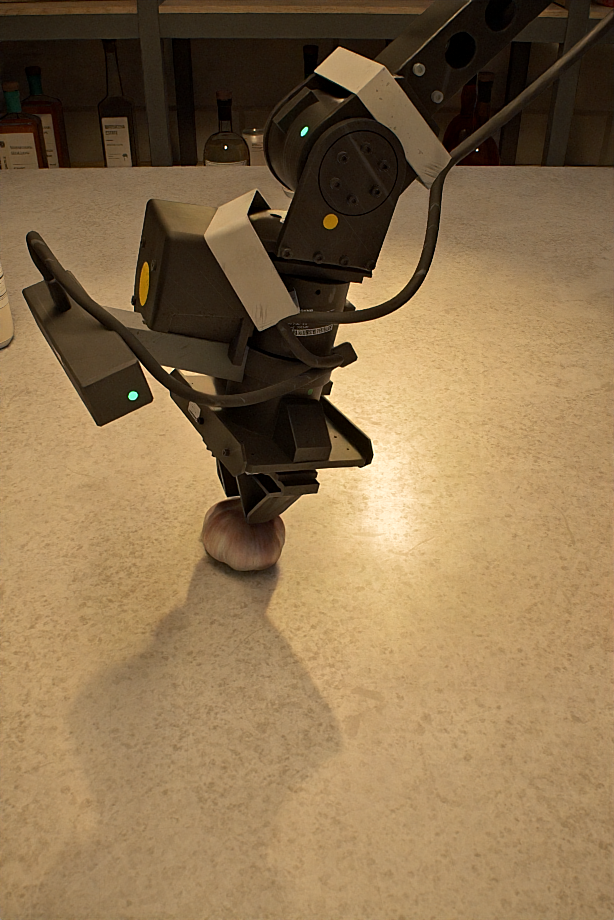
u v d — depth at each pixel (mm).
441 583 550
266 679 484
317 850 398
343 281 465
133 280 953
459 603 535
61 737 449
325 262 437
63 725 456
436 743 448
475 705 469
